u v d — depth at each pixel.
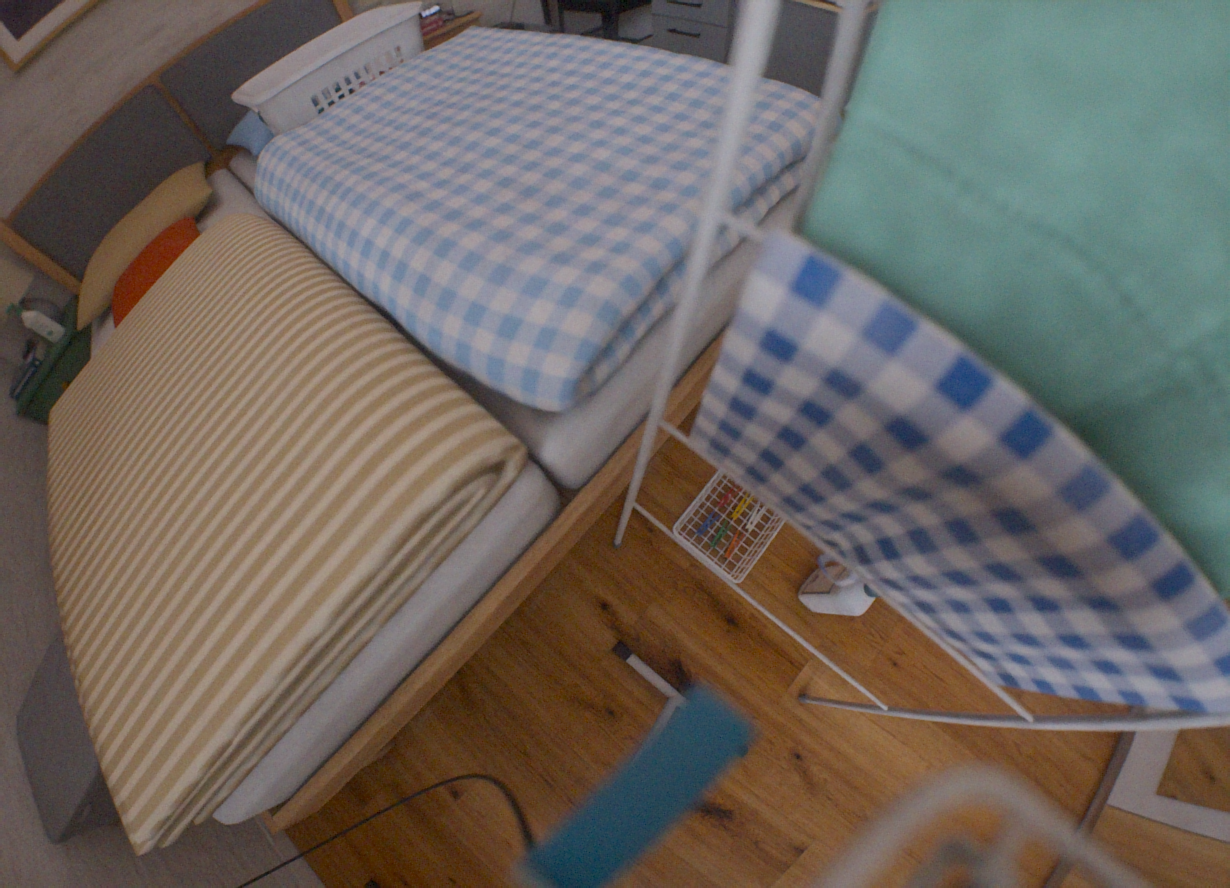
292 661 0.324
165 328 0.559
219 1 0.783
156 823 0.245
